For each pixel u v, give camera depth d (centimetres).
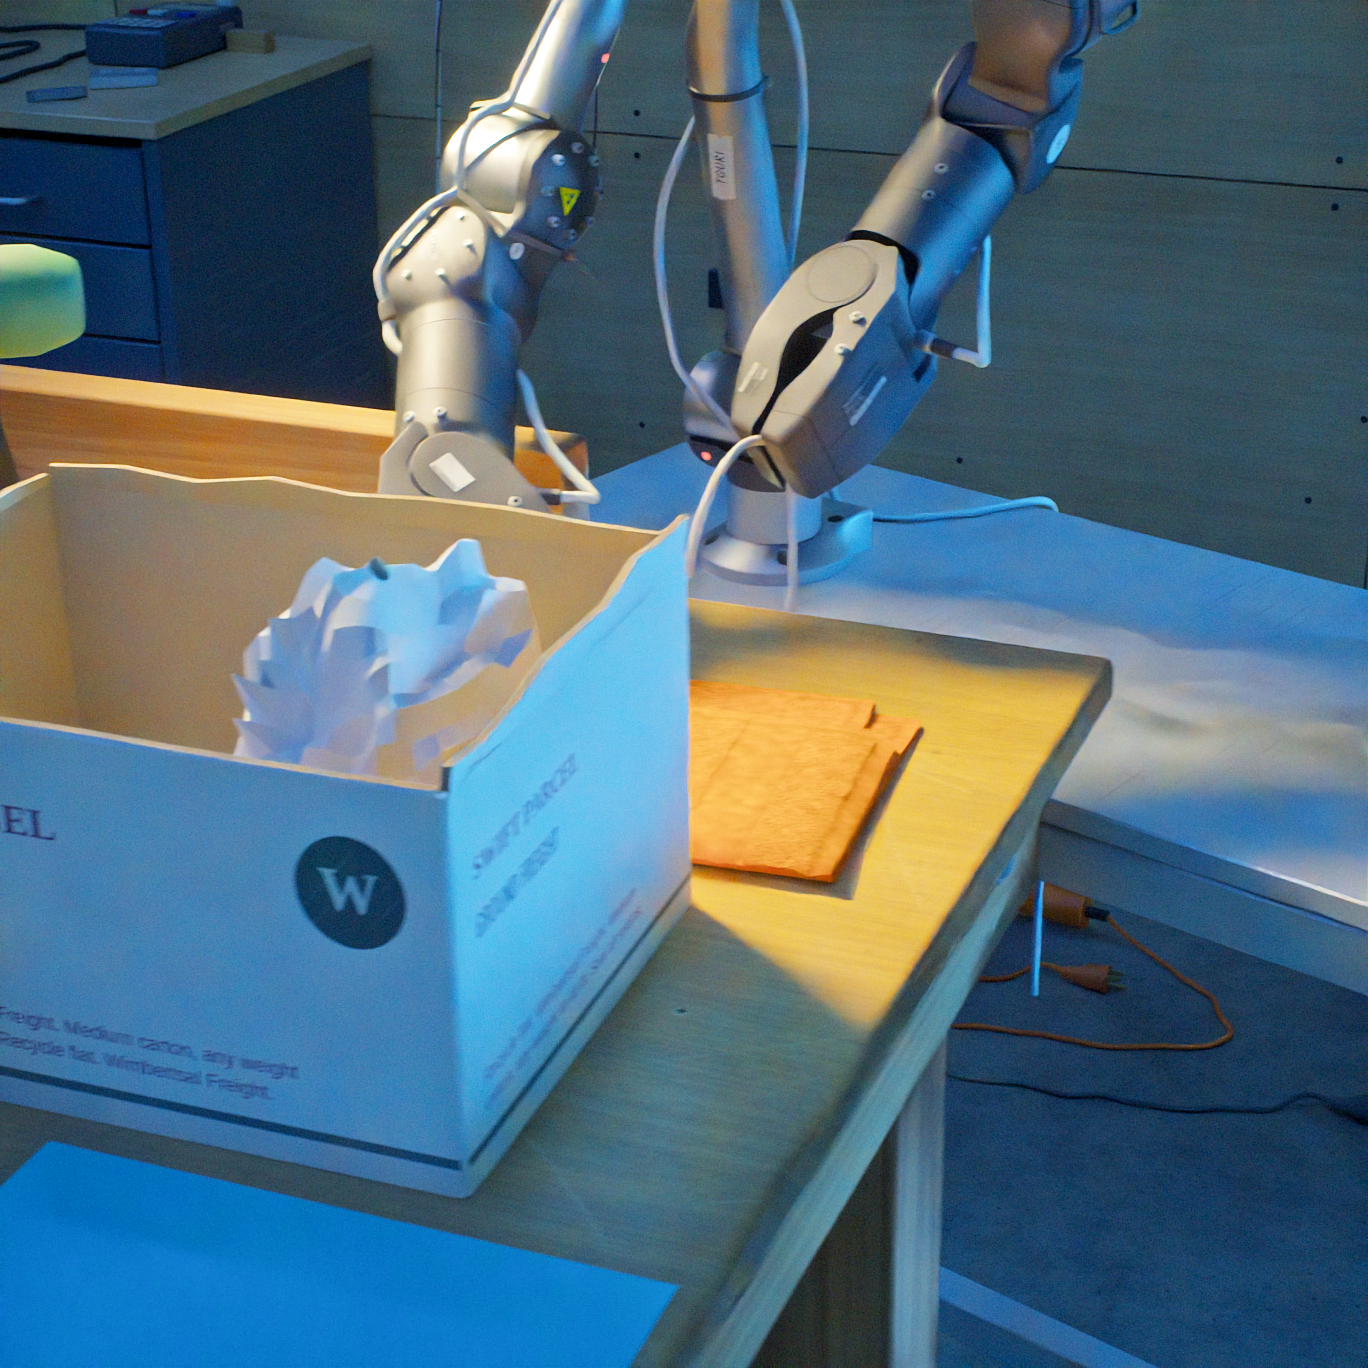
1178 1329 232.8
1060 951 293.9
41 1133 101.0
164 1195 97.1
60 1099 101.9
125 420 156.0
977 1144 259.5
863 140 296.8
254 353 301.1
